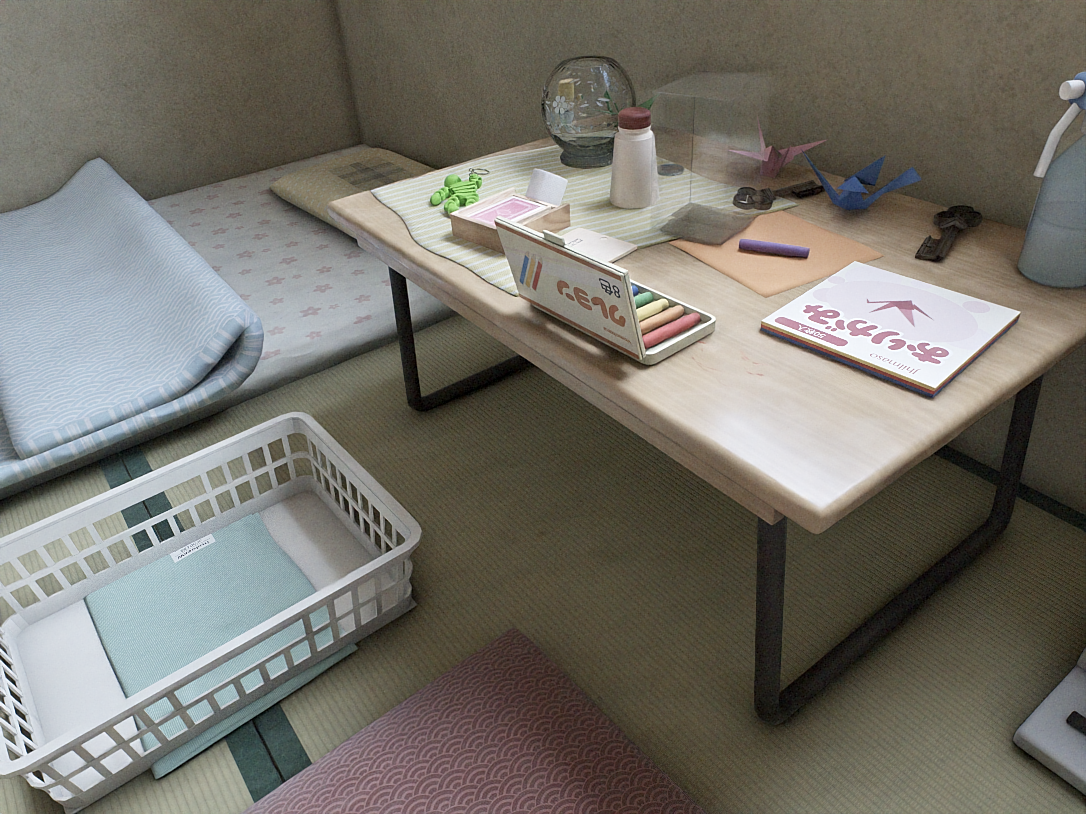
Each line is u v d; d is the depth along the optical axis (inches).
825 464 22.51
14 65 70.08
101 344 51.20
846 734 30.71
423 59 73.60
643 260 33.86
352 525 40.94
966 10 34.54
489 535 40.83
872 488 22.02
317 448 41.76
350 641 35.42
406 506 43.04
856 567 37.48
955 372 25.28
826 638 34.36
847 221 35.74
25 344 52.00
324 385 53.34
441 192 40.59
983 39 34.45
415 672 34.35
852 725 31.00
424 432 48.34
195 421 50.91
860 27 38.72
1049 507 39.75
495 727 28.97
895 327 27.44
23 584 36.93
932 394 24.64
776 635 27.97
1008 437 35.97
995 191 36.61
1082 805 27.90
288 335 54.34
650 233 35.90
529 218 36.47
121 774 30.52
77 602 38.68
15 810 30.37
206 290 50.12
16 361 50.28
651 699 32.53
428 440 47.67
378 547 39.16
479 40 65.16
